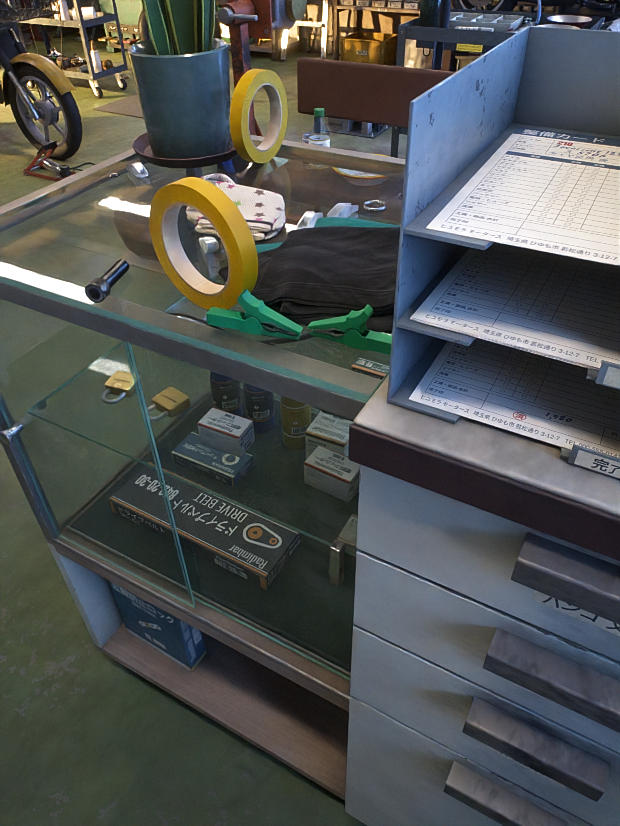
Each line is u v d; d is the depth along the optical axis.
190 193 0.486
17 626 1.323
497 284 0.435
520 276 0.443
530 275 0.444
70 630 1.313
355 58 5.101
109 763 1.113
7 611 1.351
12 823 1.045
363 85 1.980
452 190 0.406
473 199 0.392
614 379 0.350
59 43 6.211
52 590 1.389
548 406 0.436
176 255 0.552
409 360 0.460
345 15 5.307
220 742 1.136
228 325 0.526
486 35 2.027
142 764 1.110
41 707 1.192
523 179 0.416
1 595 1.382
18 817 1.052
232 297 0.522
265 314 0.506
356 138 3.740
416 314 0.408
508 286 0.433
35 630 1.315
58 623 1.326
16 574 1.423
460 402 0.441
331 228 0.613
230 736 1.143
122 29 5.578
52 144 3.282
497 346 0.492
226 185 0.710
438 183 0.393
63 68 4.655
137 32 5.521
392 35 5.154
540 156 0.448
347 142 3.688
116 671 1.243
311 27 5.505
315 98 2.081
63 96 3.252
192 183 0.488
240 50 2.259
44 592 1.385
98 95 4.555
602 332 0.387
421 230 0.361
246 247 0.490
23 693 1.213
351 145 3.645
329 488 0.710
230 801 1.062
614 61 0.455
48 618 1.336
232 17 2.142
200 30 0.816
